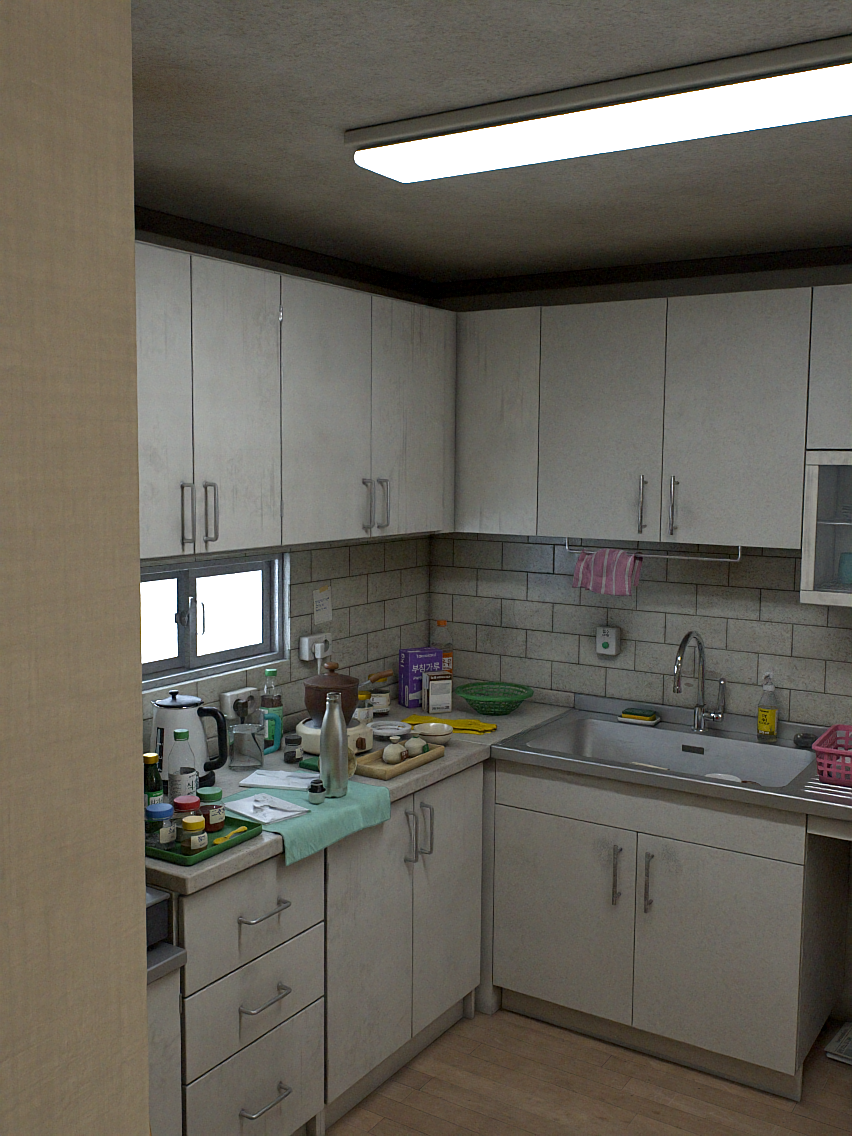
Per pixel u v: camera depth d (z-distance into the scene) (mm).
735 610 3386
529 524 3397
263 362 2691
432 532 3432
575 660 3695
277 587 3319
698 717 3403
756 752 3275
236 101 1898
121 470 243
